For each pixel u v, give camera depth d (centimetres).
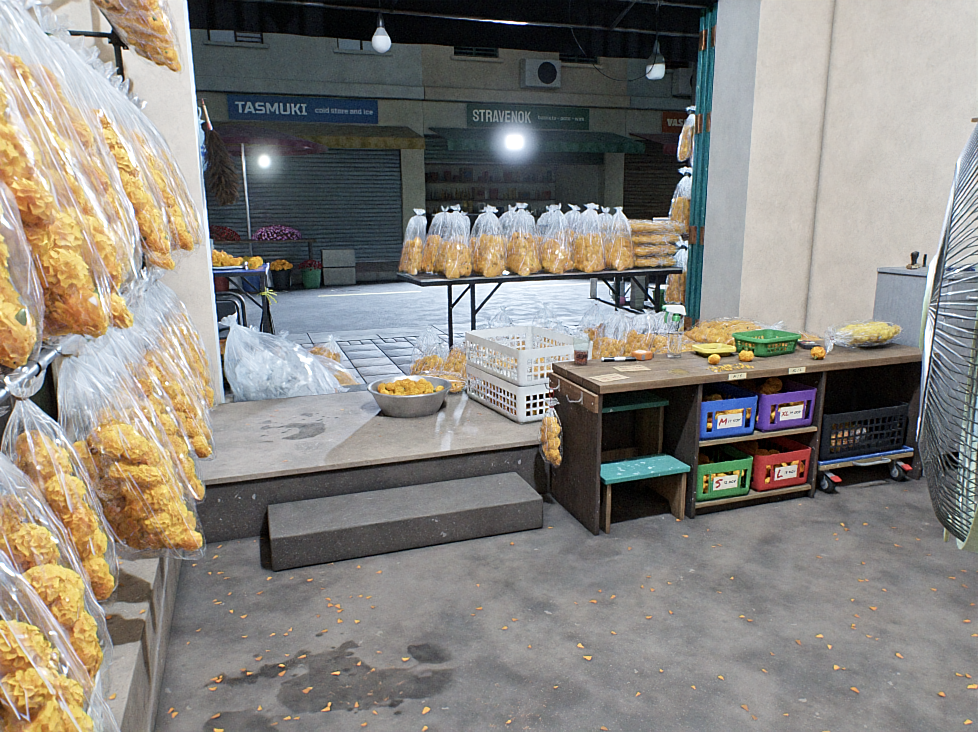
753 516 264.5
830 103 406.7
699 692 169.1
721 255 432.1
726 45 412.3
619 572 224.9
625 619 199.2
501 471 278.5
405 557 235.7
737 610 203.2
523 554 237.1
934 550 237.4
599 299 886.9
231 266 466.7
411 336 641.8
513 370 297.1
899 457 293.5
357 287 1045.5
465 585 217.9
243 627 197.0
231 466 252.7
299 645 188.6
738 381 299.7
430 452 265.7
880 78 374.2
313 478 254.2
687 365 265.5
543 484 286.0
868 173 386.1
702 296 453.4
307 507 246.6
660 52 563.7
